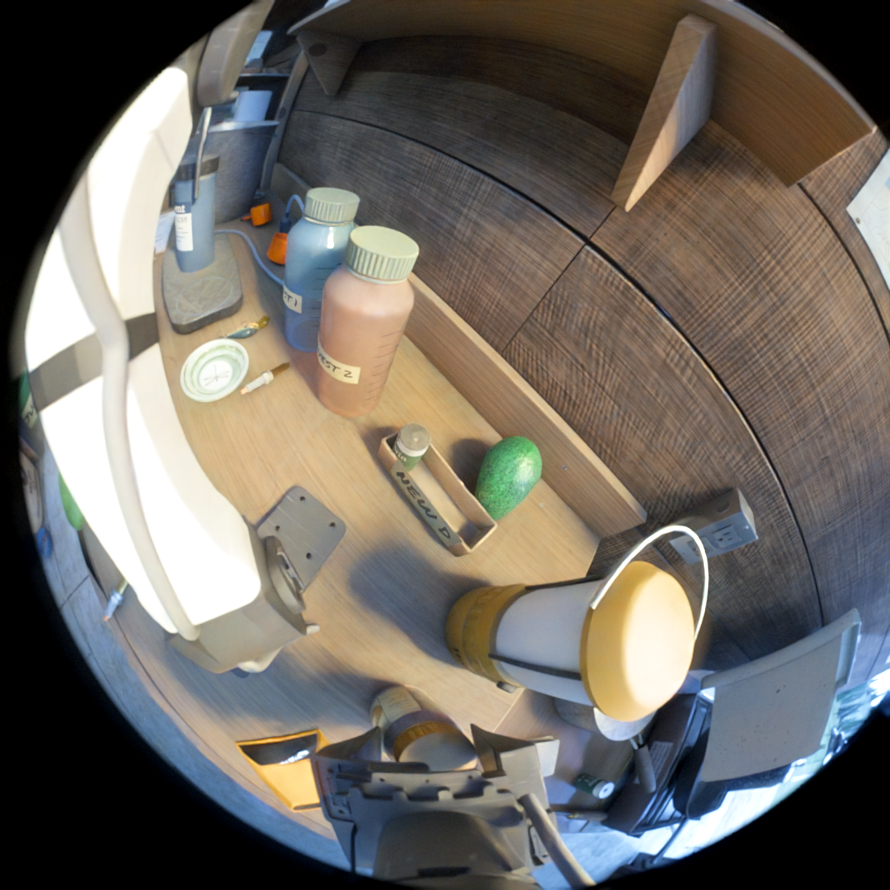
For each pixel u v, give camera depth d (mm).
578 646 109
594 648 96
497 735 95
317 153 372
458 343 381
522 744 78
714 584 333
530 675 127
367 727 129
